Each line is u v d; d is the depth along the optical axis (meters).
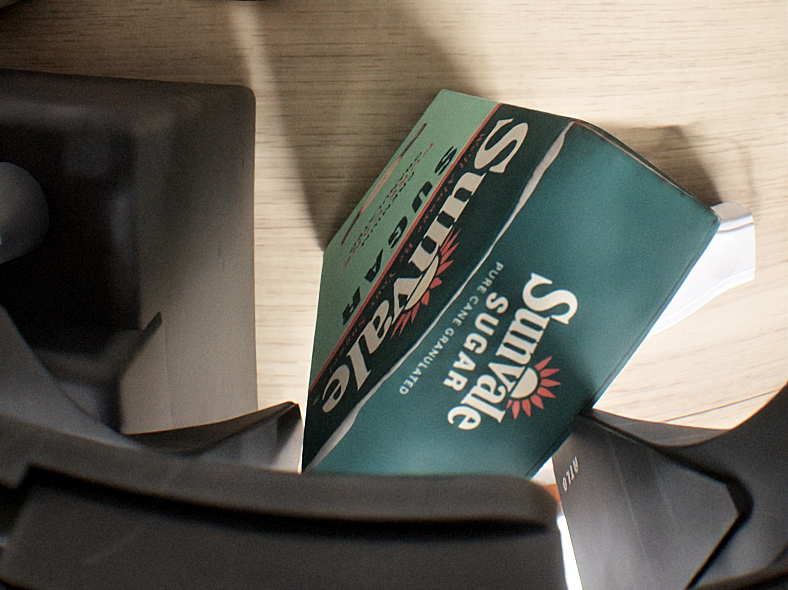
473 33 0.291
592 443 0.096
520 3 0.294
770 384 0.284
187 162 0.156
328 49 0.287
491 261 0.110
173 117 0.146
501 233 0.111
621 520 0.076
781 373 0.285
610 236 0.112
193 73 0.282
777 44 0.301
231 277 0.213
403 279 0.142
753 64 0.299
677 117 0.294
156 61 0.281
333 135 0.283
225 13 0.285
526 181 0.116
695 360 0.283
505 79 0.290
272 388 0.269
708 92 0.296
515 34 0.292
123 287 0.110
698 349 0.283
